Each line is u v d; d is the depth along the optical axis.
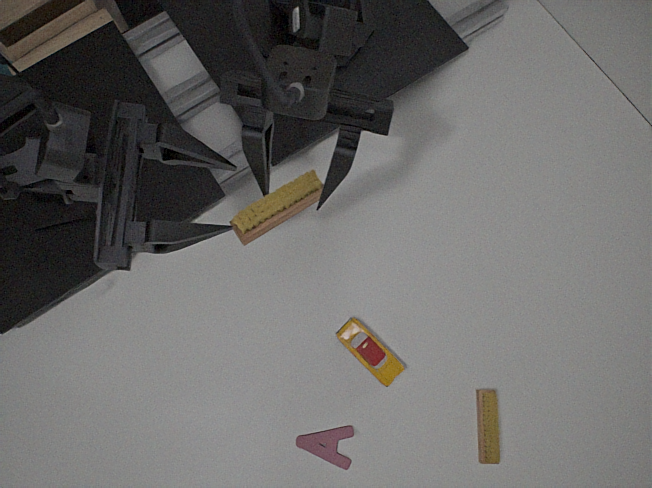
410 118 0.816
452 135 0.808
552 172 0.791
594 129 0.809
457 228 0.769
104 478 0.682
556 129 0.810
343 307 0.740
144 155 0.468
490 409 0.674
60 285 0.704
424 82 0.833
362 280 0.750
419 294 0.744
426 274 0.751
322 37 0.378
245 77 0.423
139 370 0.719
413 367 0.717
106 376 0.717
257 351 0.725
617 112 0.817
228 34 0.806
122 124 0.455
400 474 0.681
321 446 0.684
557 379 0.711
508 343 0.724
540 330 0.729
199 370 0.718
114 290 0.749
